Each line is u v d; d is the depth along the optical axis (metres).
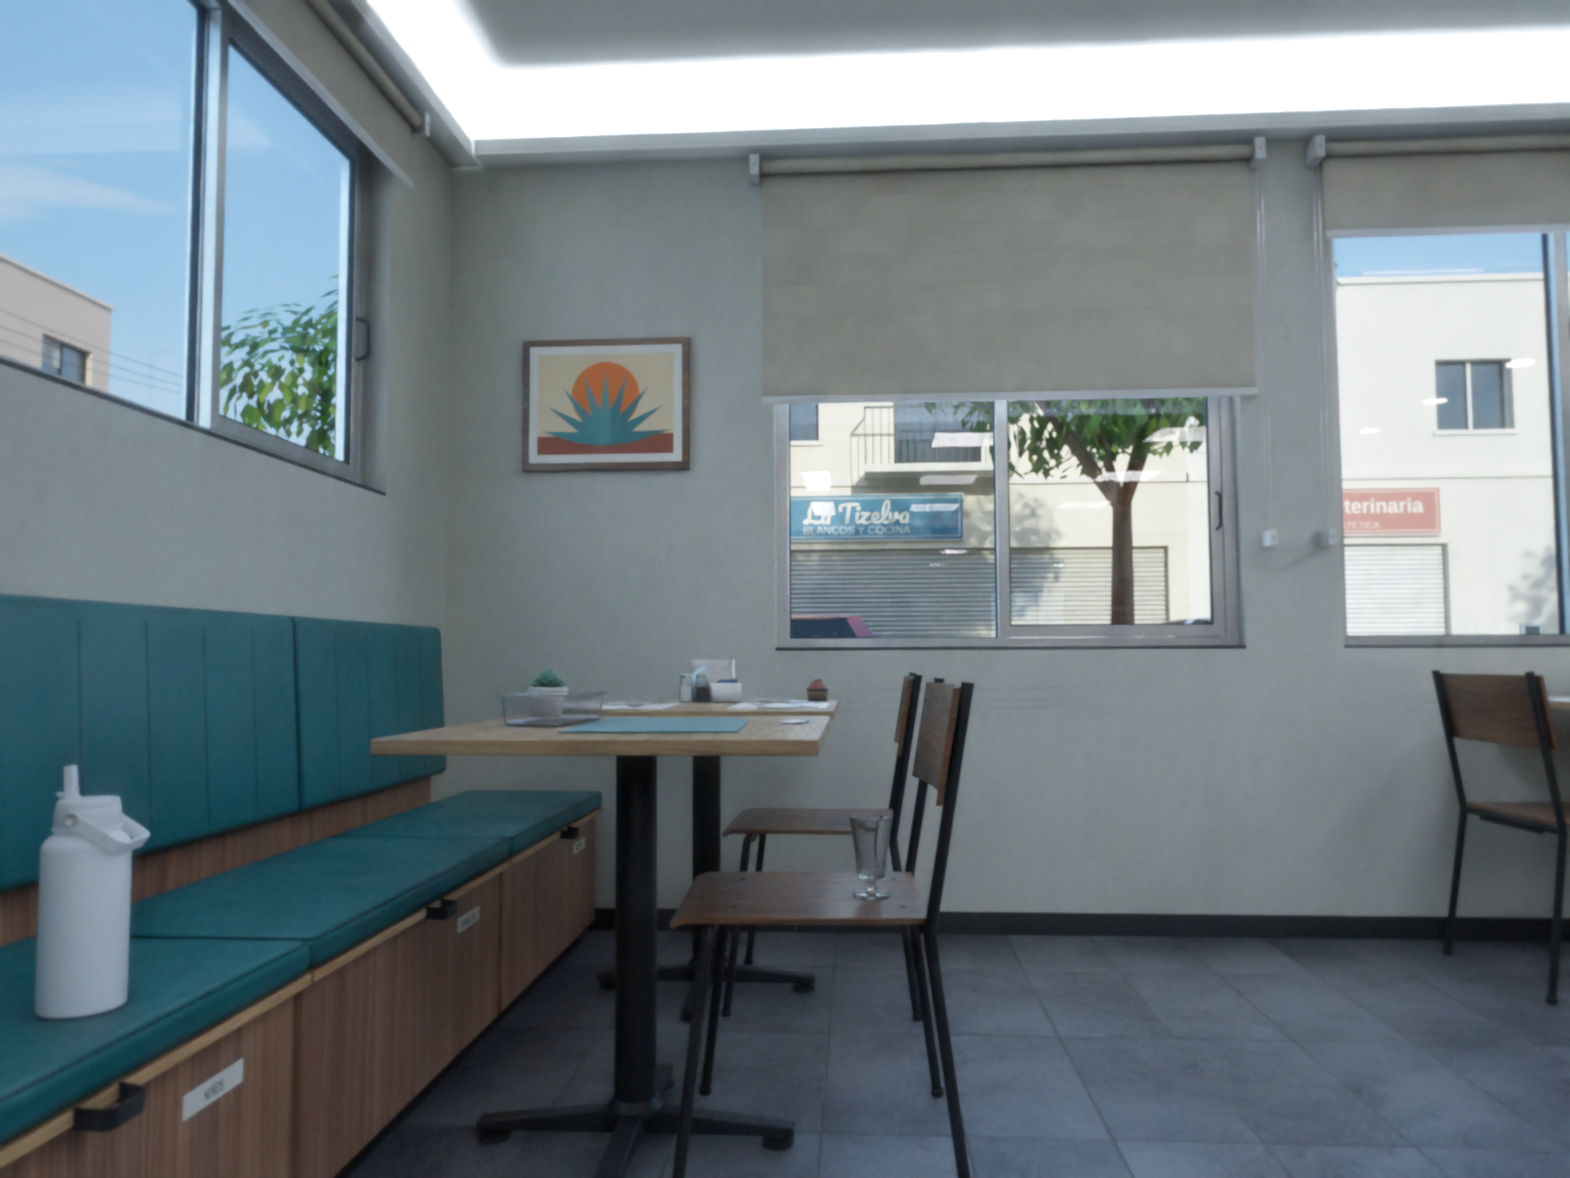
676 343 3.662
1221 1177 1.858
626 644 3.639
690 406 3.671
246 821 2.342
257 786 2.389
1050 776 3.527
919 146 3.618
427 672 3.370
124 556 2.073
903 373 3.588
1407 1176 1.859
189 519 2.276
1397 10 3.219
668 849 3.591
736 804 3.585
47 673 1.794
